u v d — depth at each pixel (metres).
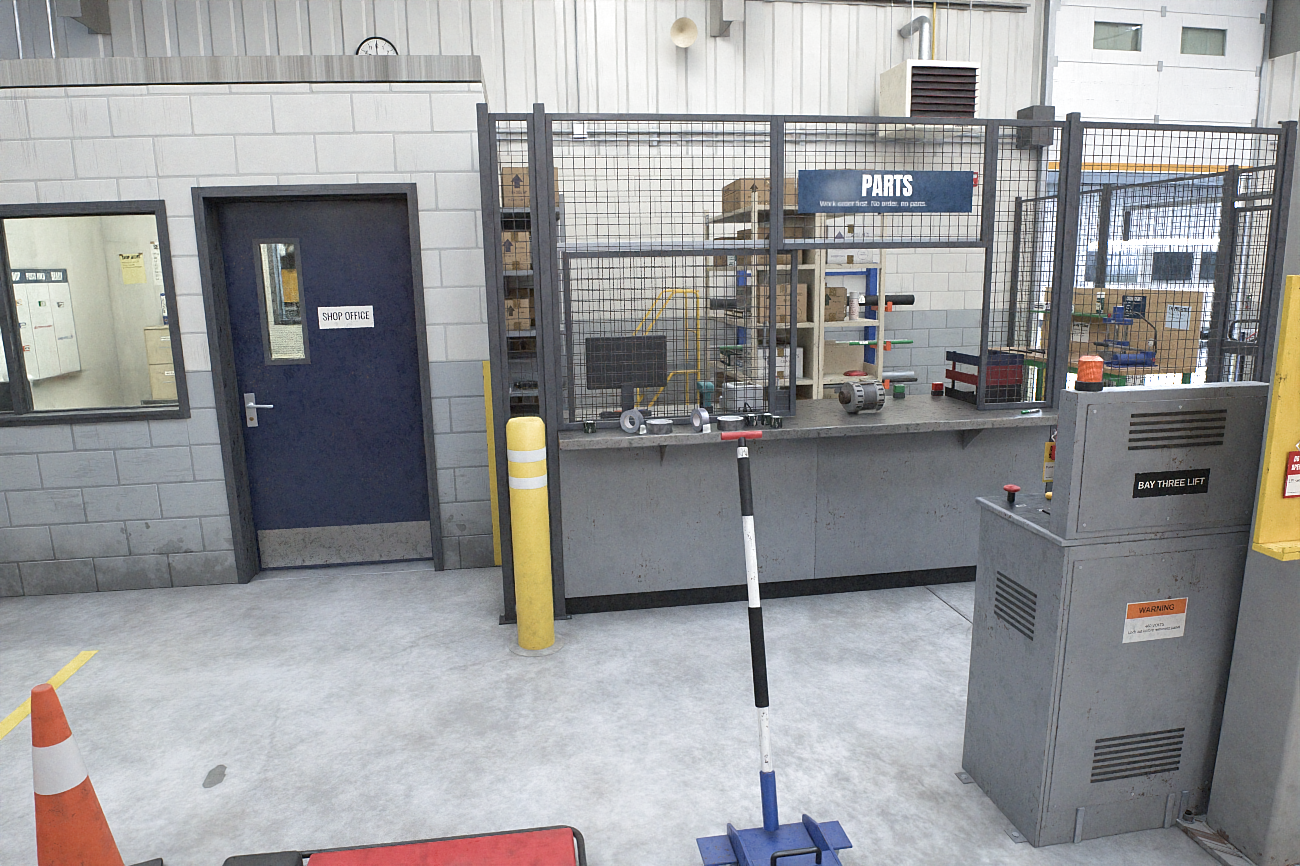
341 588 4.485
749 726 3.039
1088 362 2.081
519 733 3.024
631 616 4.050
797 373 5.788
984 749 2.595
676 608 4.135
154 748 2.940
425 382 4.505
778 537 4.146
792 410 4.079
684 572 4.107
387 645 3.775
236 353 4.496
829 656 3.578
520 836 2.290
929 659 3.523
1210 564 2.233
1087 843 2.348
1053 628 2.217
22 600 4.358
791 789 2.657
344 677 3.473
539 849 2.236
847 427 3.846
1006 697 2.459
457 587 4.473
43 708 1.970
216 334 4.295
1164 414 2.114
